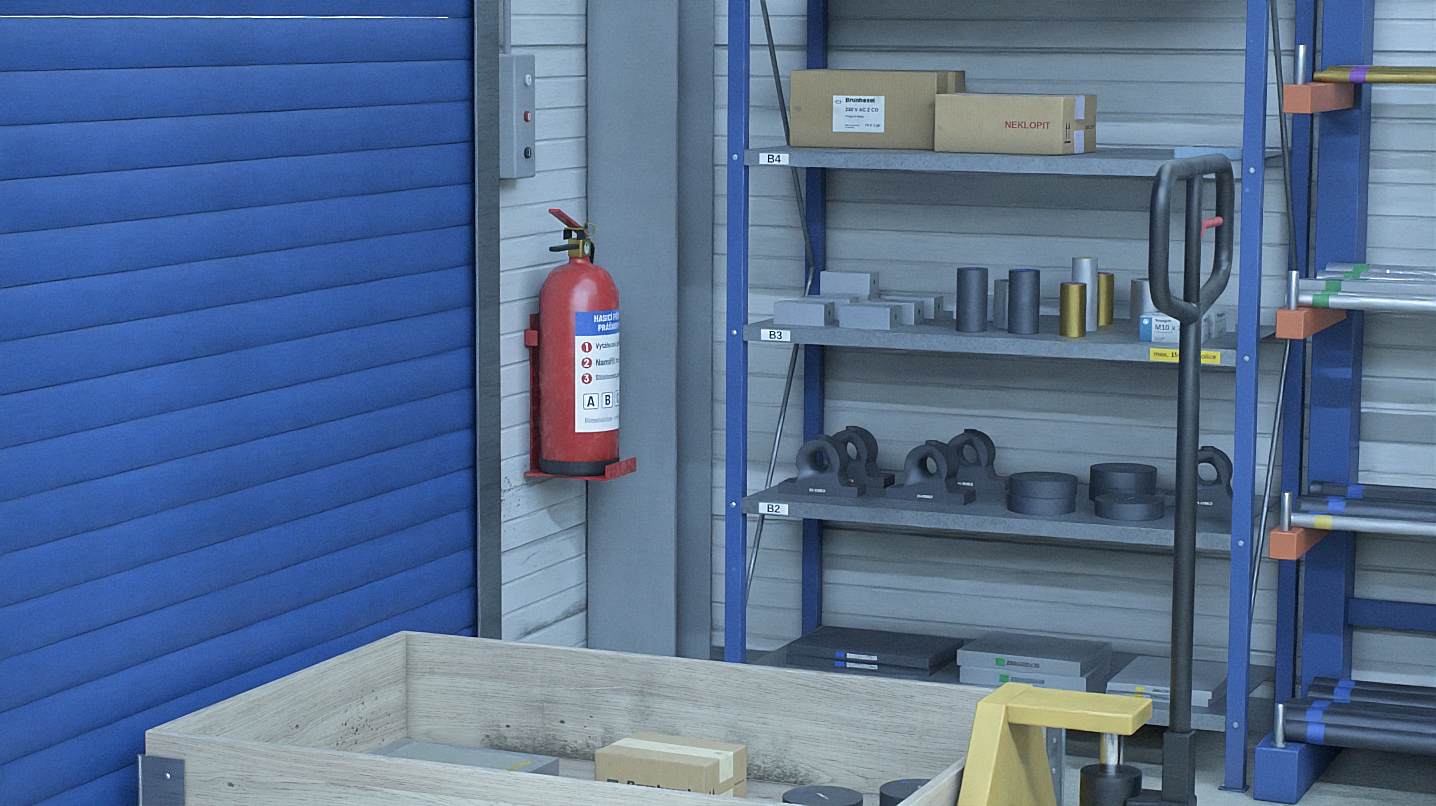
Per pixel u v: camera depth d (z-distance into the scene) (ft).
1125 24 18.942
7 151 13.574
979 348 17.992
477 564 18.110
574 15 19.584
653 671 16.221
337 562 16.600
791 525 20.299
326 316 16.332
